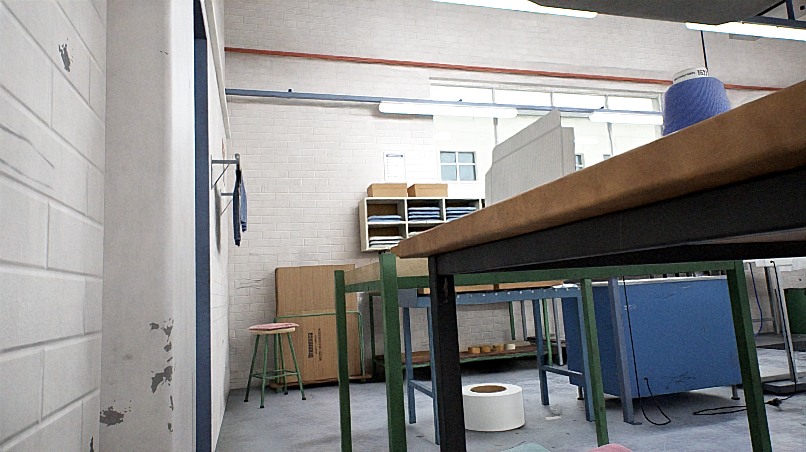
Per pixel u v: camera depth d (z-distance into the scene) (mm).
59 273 563
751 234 278
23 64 486
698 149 260
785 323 3317
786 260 3380
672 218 326
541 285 2824
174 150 801
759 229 271
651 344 2996
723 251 898
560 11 4227
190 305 968
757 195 272
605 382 3071
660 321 3037
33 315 495
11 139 457
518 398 2842
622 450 1376
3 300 436
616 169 318
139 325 730
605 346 3063
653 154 289
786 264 3376
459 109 5436
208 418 2449
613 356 2998
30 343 487
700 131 259
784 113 219
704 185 290
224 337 3868
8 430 442
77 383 615
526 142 1295
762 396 1078
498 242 554
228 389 4351
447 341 727
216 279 3097
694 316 3112
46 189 532
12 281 453
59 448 556
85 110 665
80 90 648
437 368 734
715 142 251
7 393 441
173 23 824
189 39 1052
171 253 761
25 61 490
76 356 613
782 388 3198
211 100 2997
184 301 883
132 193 752
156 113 778
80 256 633
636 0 125
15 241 460
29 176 492
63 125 585
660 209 335
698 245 885
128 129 763
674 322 3064
